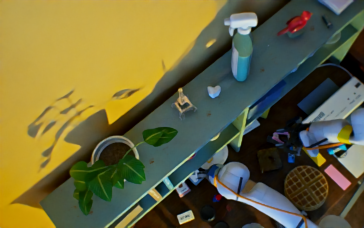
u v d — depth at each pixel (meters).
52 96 0.747
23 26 0.569
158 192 1.252
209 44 1.064
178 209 1.501
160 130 0.938
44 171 0.958
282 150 1.552
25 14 0.555
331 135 1.065
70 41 0.664
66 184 1.010
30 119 0.754
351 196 2.207
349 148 1.533
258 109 1.292
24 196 0.985
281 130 1.265
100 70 0.793
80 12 0.628
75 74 0.745
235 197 0.994
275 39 1.115
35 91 0.700
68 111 0.827
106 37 0.725
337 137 1.048
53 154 0.924
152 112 1.063
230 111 1.048
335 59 1.640
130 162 0.793
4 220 1.010
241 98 1.059
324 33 1.110
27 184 0.947
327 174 1.506
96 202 0.988
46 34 0.613
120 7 0.687
